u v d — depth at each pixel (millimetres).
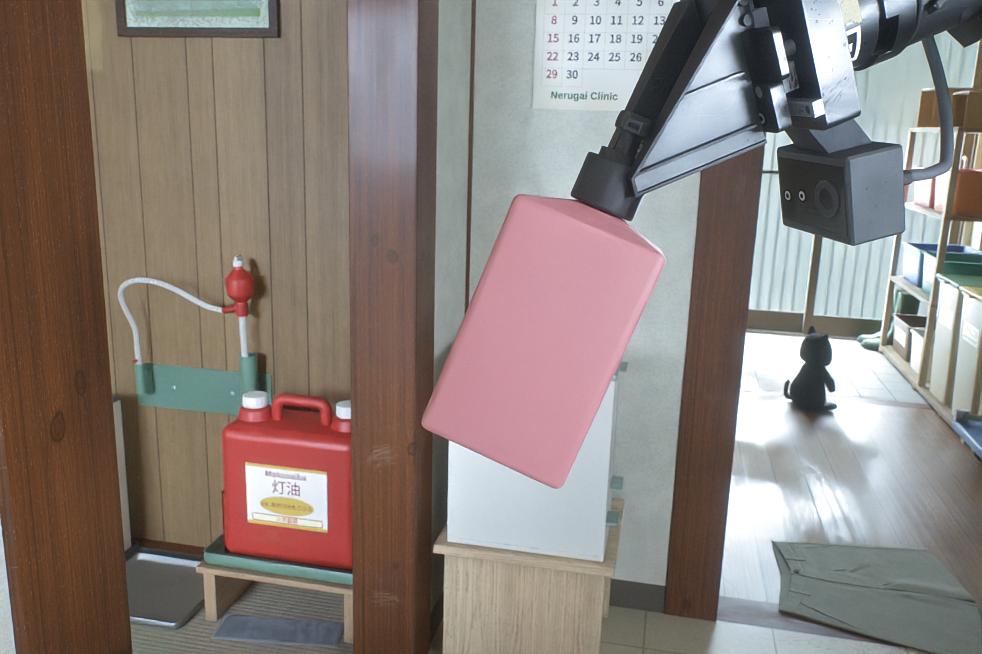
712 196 1832
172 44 2029
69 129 655
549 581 1751
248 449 1930
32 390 638
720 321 1888
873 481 2920
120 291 2086
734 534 2502
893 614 2095
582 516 1704
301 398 1963
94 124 2120
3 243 600
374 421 1667
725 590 2193
